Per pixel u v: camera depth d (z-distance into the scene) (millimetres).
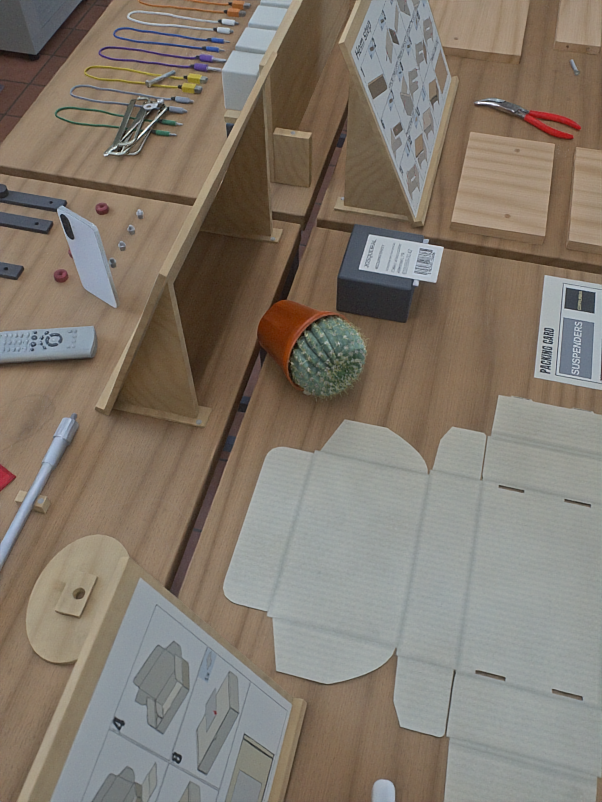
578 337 1144
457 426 1054
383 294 1124
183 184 1359
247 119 1056
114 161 1398
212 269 1235
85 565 932
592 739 817
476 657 868
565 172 1368
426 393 1088
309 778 800
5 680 861
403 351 1133
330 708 840
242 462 1024
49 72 3085
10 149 1422
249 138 1125
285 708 815
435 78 1420
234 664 736
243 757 740
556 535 955
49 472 995
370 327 1160
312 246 1264
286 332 1036
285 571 930
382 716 835
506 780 795
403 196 1238
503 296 1195
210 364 1122
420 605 904
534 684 850
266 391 1092
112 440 1046
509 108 1462
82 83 1544
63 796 540
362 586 918
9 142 1434
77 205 1329
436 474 1007
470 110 1479
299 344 1012
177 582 1823
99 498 994
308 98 1483
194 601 913
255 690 765
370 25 1145
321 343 1002
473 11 1657
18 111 2933
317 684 855
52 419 1068
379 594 912
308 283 1215
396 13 1250
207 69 1559
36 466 1023
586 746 813
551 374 1104
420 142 1322
